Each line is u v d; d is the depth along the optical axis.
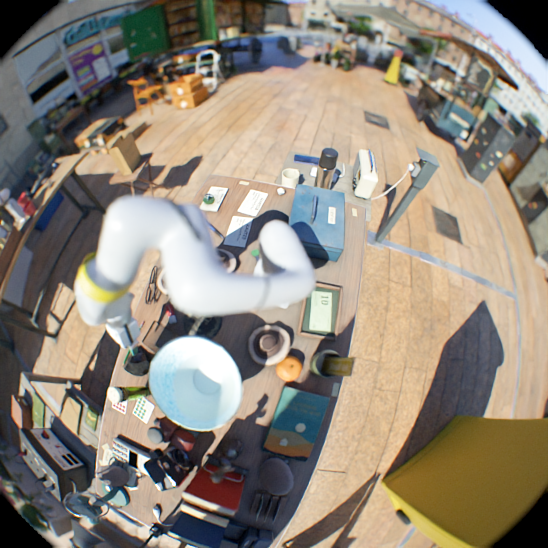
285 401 0.514
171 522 0.318
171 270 0.254
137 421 0.482
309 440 0.467
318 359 0.581
